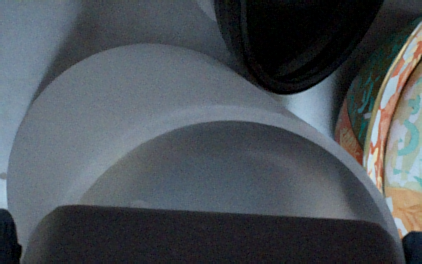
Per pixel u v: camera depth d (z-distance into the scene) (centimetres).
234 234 7.5
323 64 27.3
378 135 21.3
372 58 26.2
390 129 22.0
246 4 24.1
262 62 25.9
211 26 28.5
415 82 21.8
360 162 23.7
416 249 14.2
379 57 25.5
